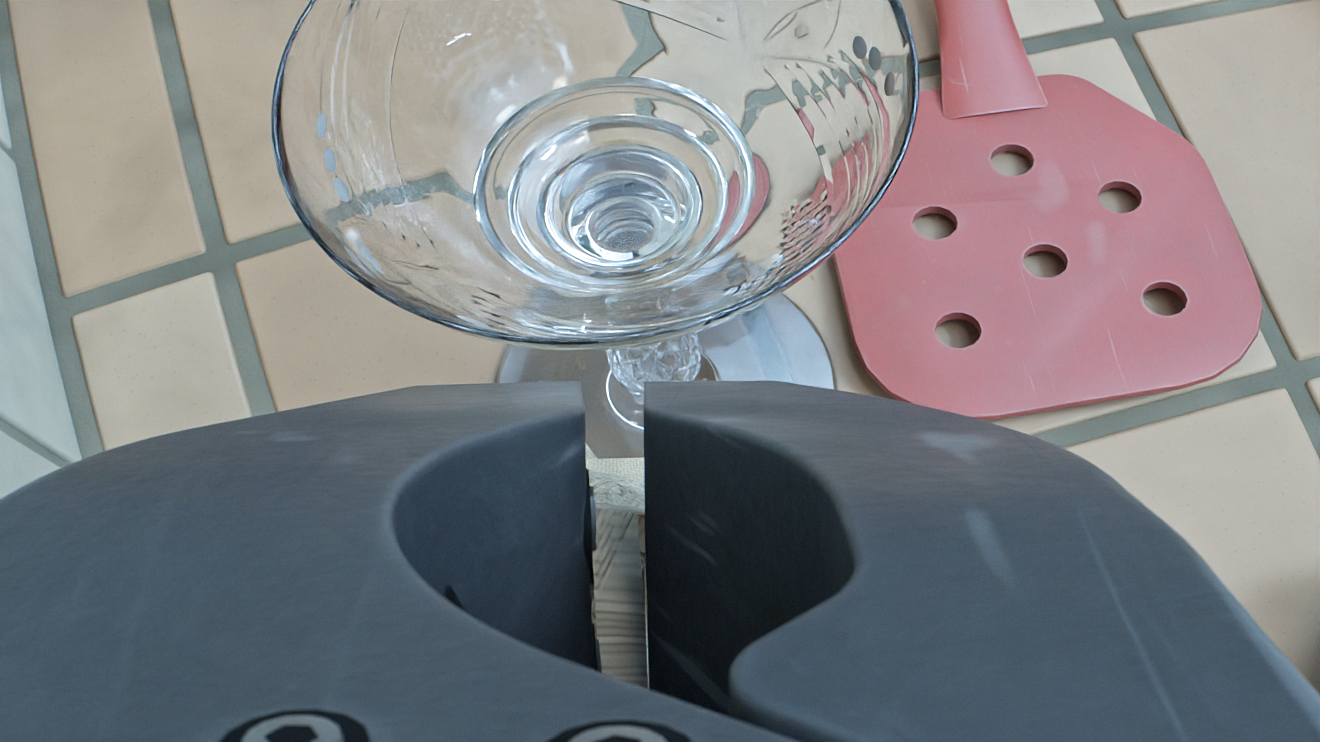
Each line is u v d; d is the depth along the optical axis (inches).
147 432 14.21
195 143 14.86
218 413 14.37
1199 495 15.82
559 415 4.41
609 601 5.45
